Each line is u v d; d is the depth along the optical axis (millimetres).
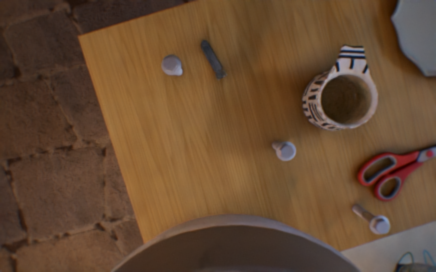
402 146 551
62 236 1329
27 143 1293
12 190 1314
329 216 564
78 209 1315
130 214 1315
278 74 544
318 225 566
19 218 1324
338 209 563
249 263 53
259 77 545
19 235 1328
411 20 526
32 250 1334
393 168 544
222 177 561
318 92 467
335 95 536
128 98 551
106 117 555
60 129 1286
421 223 563
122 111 553
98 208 1312
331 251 70
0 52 1263
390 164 552
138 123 555
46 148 1295
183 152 558
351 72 466
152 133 556
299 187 560
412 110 546
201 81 547
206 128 554
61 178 1304
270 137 553
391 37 535
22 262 1339
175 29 540
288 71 543
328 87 535
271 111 549
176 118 553
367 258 569
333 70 463
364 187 559
